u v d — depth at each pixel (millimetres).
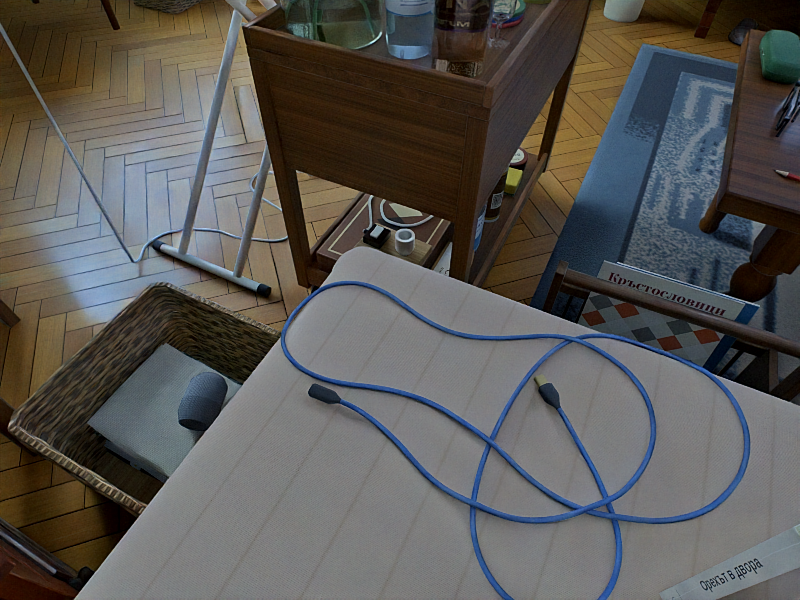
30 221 1390
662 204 1439
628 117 1719
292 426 470
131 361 946
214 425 483
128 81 1866
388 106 719
